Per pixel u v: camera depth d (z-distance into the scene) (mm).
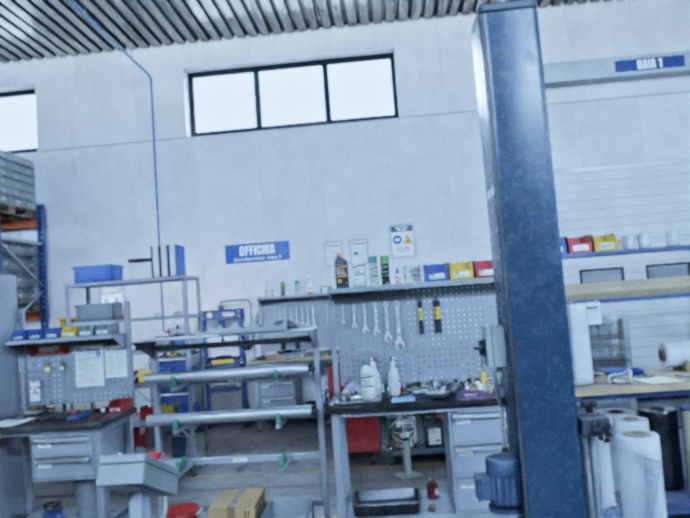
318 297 8513
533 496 2208
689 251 8123
